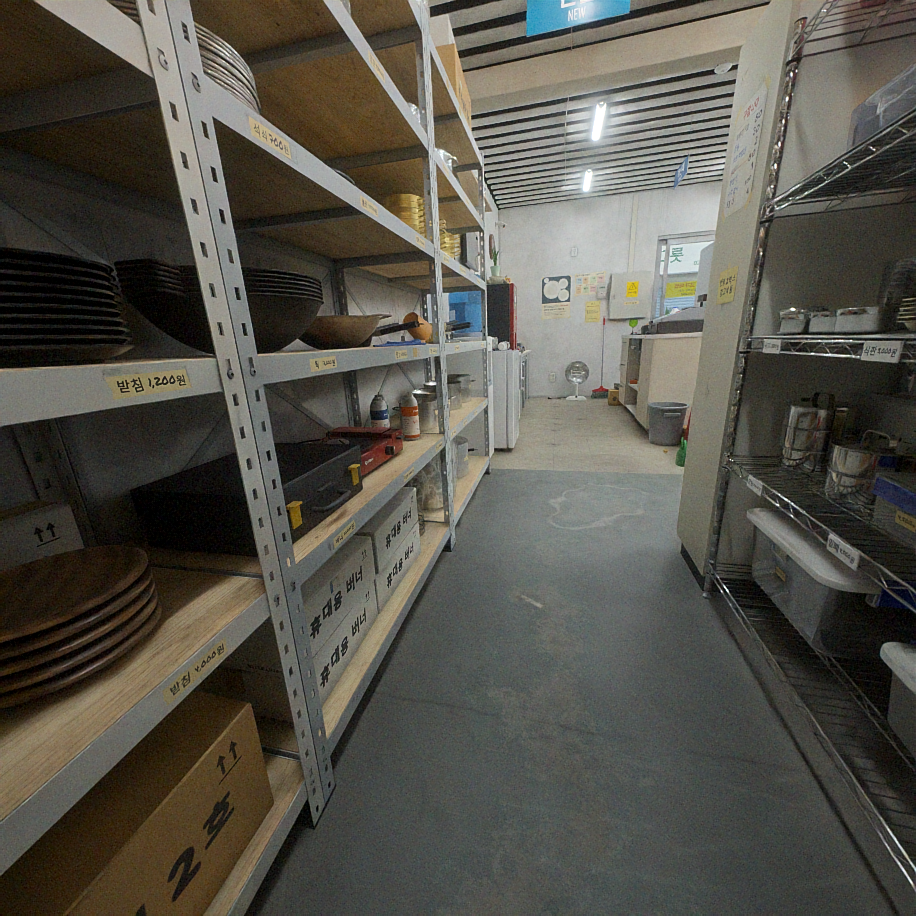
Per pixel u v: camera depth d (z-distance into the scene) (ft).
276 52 3.125
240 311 1.947
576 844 2.550
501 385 10.761
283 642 2.321
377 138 4.525
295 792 2.517
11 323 1.320
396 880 2.421
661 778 2.899
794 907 2.253
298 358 2.402
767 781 2.859
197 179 1.707
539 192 17.061
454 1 7.533
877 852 2.471
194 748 1.999
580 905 2.285
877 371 3.868
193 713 2.190
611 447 11.291
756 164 3.793
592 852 2.508
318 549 2.657
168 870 1.809
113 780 1.874
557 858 2.487
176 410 3.222
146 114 1.958
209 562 2.511
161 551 2.680
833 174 2.990
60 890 1.508
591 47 8.593
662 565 5.500
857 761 2.971
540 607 4.755
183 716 2.176
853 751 3.040
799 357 3.977
